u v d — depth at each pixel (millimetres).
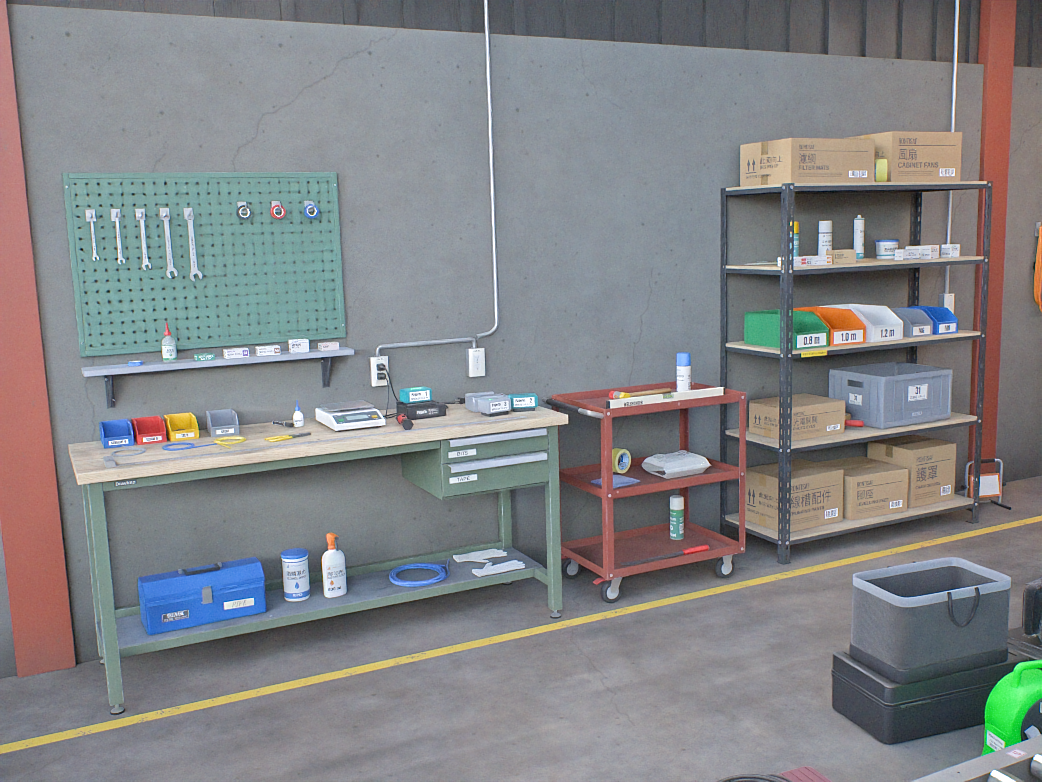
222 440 3756
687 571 4722
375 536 4367
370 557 4369
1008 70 5645
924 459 5217
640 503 4958
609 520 4240
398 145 4189
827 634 3957
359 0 4082
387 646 3968
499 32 4363
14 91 3527
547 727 3286
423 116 4220
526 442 4029
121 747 3239
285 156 3993
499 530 4596
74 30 3611
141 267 3790
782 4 4998
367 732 3289
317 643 4018
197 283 3886
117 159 3727
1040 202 5941
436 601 4435
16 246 3591
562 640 3975
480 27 4322
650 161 4733
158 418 3884
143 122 3749
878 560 4795
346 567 4287
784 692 3481
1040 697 2870
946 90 5499
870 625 3167
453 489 3914
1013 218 5858
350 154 4105
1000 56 5604
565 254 4598
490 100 4308
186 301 3877
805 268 4611
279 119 3964
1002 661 3202
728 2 4857
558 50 4453
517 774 3008
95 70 3657
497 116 4366
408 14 4152
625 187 4692
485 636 4037
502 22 4363
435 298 4348
